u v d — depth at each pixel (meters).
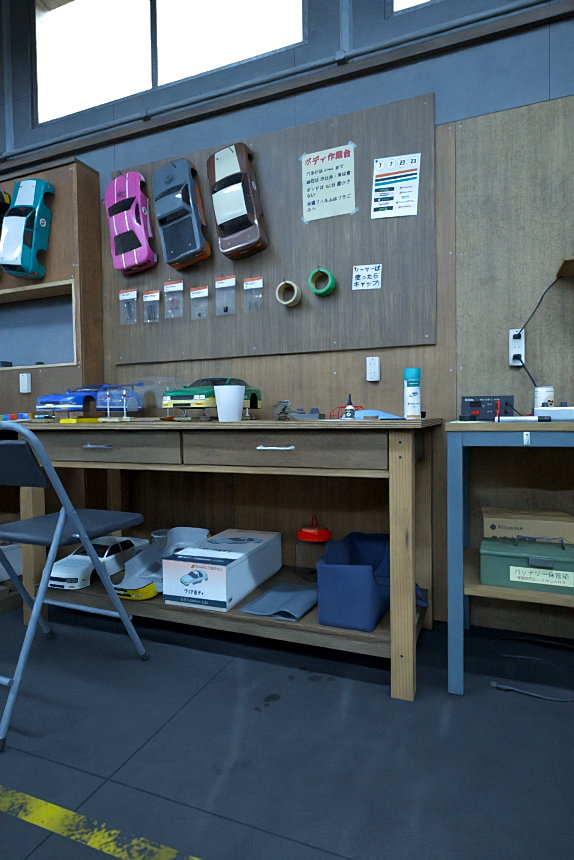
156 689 1.425
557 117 1.665
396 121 1.847
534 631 1.741
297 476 2.056
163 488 2.308
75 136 2.370
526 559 1.335
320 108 1.969
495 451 1.770
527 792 1.019
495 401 1.561
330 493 2.005
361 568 1.450
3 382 2.467
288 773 1.083
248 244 1.987
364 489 1.952
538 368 1.710
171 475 2.289
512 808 0.979
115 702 1.363
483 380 1.777
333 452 1.405
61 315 2.498
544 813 0.965
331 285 1.916
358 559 1.897
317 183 1.965
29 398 2.405
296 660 1.582
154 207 2.097
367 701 1.350
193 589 1.608
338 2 1.929
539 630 1.735
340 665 1.546
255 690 1.412
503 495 1.764
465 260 1.786
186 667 1.548
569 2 1.615
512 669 1.508
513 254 1.728
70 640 1.747
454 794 1.017
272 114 2.046
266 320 2.069
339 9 1.928
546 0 1.624
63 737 1.216
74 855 0.887
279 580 1.867
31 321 2.576
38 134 2.524
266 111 2.055
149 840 0.916
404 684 1.352
